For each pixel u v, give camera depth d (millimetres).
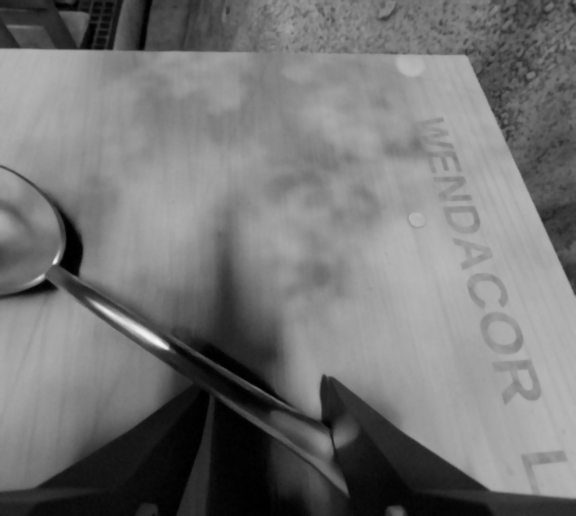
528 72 670
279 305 138
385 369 130
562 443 123
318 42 607
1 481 108
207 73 193
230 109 183
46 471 110
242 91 189
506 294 146
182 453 89
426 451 73
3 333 127
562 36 634
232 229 152
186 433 91
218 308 136
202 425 105
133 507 65
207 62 197
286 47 620
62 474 64
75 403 119
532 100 706
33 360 124
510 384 131
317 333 134
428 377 130
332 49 612
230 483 112
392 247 153
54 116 173
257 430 119
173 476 84
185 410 90
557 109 718
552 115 725
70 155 163
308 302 139
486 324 140
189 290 139
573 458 121
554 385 131
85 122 172
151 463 72
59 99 178
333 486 113
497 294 146
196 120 178
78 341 127
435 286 146
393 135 182
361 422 86
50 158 162
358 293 143
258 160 169
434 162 176
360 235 154
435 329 138
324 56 206
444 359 133
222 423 119
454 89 201
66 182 157
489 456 120
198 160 167
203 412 107
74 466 66
